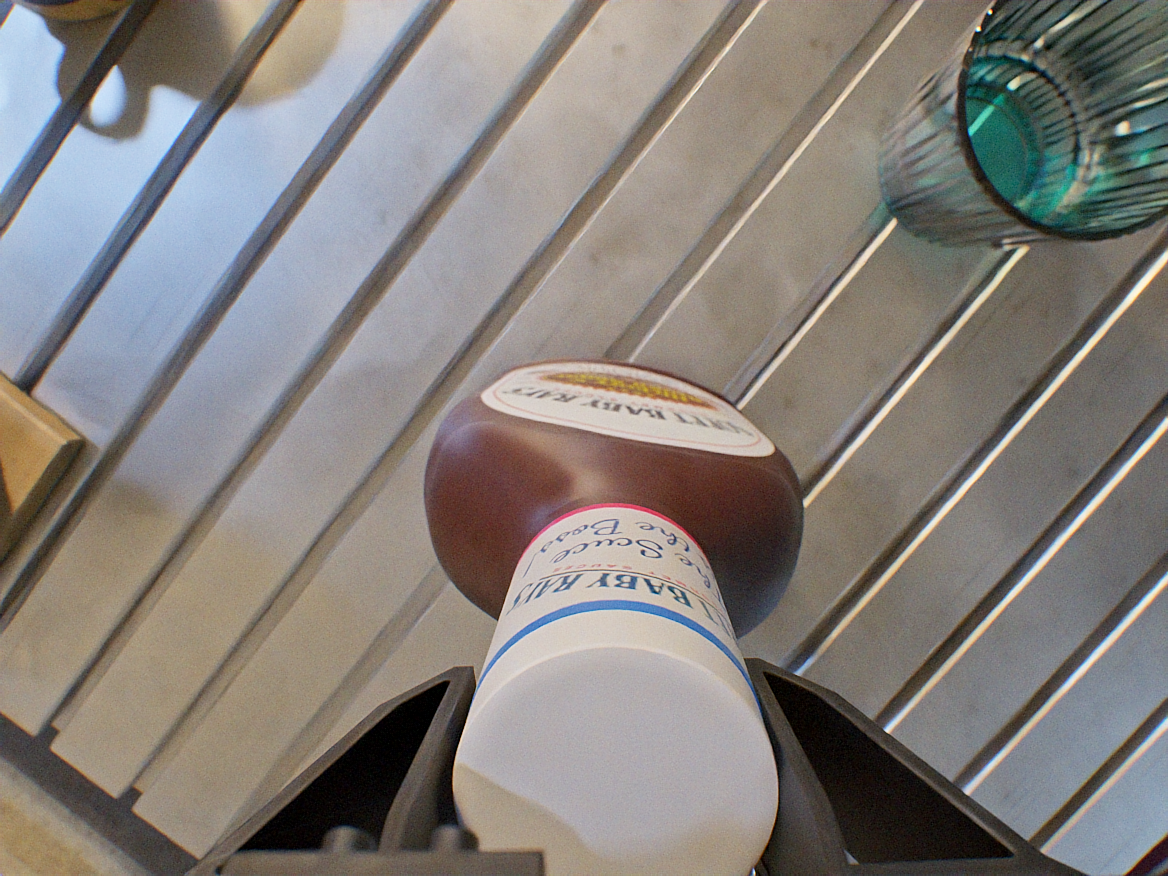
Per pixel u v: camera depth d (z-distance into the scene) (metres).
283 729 0.345
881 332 0.315
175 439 0.328
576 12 0.308
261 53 0.318
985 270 0.322
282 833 0.089
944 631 0.331
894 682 0.335
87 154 0.314
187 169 0.313
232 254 0.318
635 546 0.120
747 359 0.318
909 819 0.092
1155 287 0.310
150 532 0.334
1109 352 0.314
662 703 0.086
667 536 0.131
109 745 0.348
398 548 0.332
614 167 0.321
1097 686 0.333
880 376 0.317
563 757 0.088
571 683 0.086
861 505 0.325
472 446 0.182
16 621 0.341
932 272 0.311
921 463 0.322
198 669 0.342
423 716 0.107
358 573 0.334
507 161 0.310
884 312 0.314
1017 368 0.316
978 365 0.316
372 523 0.331
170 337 0.323
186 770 0.349
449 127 0.309
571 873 0.091
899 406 0.319
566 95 0.306
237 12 0.305
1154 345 0.313
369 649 0.340
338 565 0.334
